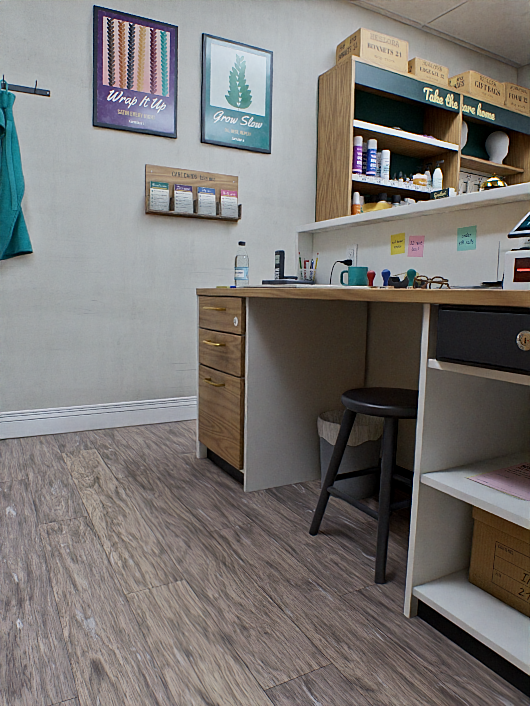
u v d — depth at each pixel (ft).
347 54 9.698
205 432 7.050
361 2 10.205
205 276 9.432
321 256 7.696
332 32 10.127
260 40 9.398
